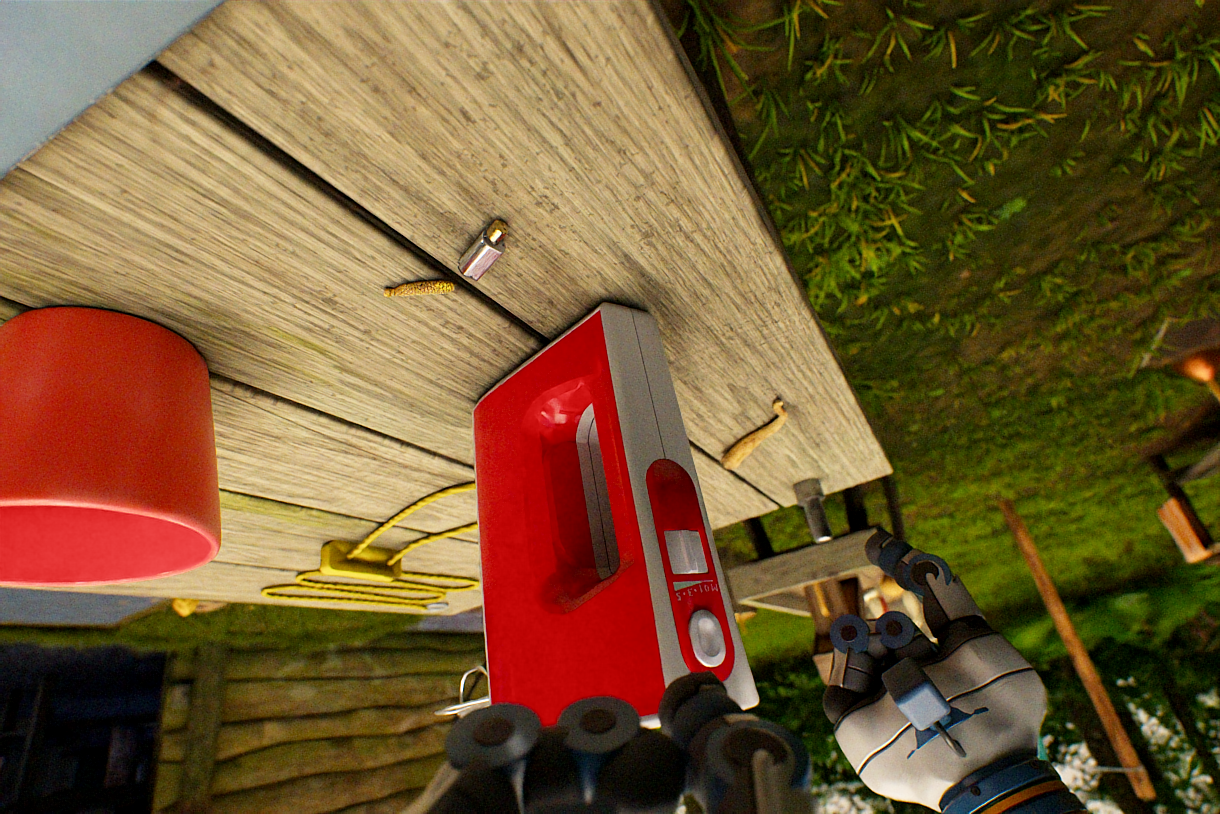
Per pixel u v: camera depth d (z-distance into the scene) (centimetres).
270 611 215.2
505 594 30.5
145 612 193.4
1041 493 436.0
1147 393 279.6
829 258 149.2
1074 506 499.9
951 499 403.0
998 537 564.0
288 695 373.9
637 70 20.6
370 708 419.3
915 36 101.3
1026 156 131.1
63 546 28.0
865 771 31.9
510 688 28.7
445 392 36.8
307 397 34.7
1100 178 141.8
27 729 396.8
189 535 29.1
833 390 46.1
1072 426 307.9
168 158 20.5
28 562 27.0
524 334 33.2
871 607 267.8
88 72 16.5
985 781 27.5
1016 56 108.2
